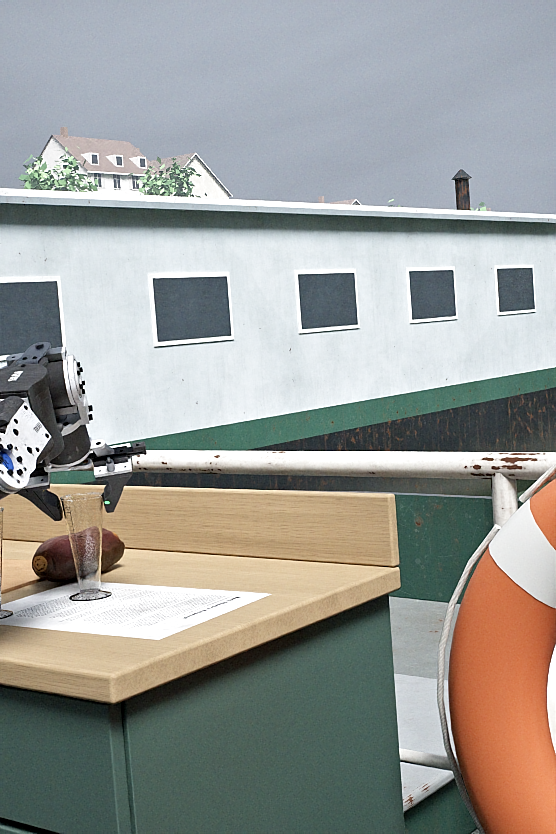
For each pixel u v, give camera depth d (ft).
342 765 4.885
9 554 6.071
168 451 5.978
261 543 5.479
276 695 4.560
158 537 5.848
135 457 6.075
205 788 4.244
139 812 3.991
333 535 5.241
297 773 4.654
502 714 4.593
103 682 3.833
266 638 4.412
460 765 4.758
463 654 4.666
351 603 4.832
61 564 5.147
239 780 4.387
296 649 4.660
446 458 5.038
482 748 4.648
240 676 4.399
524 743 4.588
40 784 4.139
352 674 4.948
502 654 4.564
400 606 16.269
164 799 4.084
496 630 4.563
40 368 4.272
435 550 16.315
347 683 4.919
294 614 4.543
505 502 4.902
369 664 5.044
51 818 4.124
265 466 5.591
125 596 4.910
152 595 4.892
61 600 4.924
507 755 4.598
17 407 4.036
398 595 16.785
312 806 4.726
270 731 4.530
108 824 3.961
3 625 4.572
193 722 4.201
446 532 16.173
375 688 5.076
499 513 4.916
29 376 4.219
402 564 16.688
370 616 5.054
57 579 5.203
